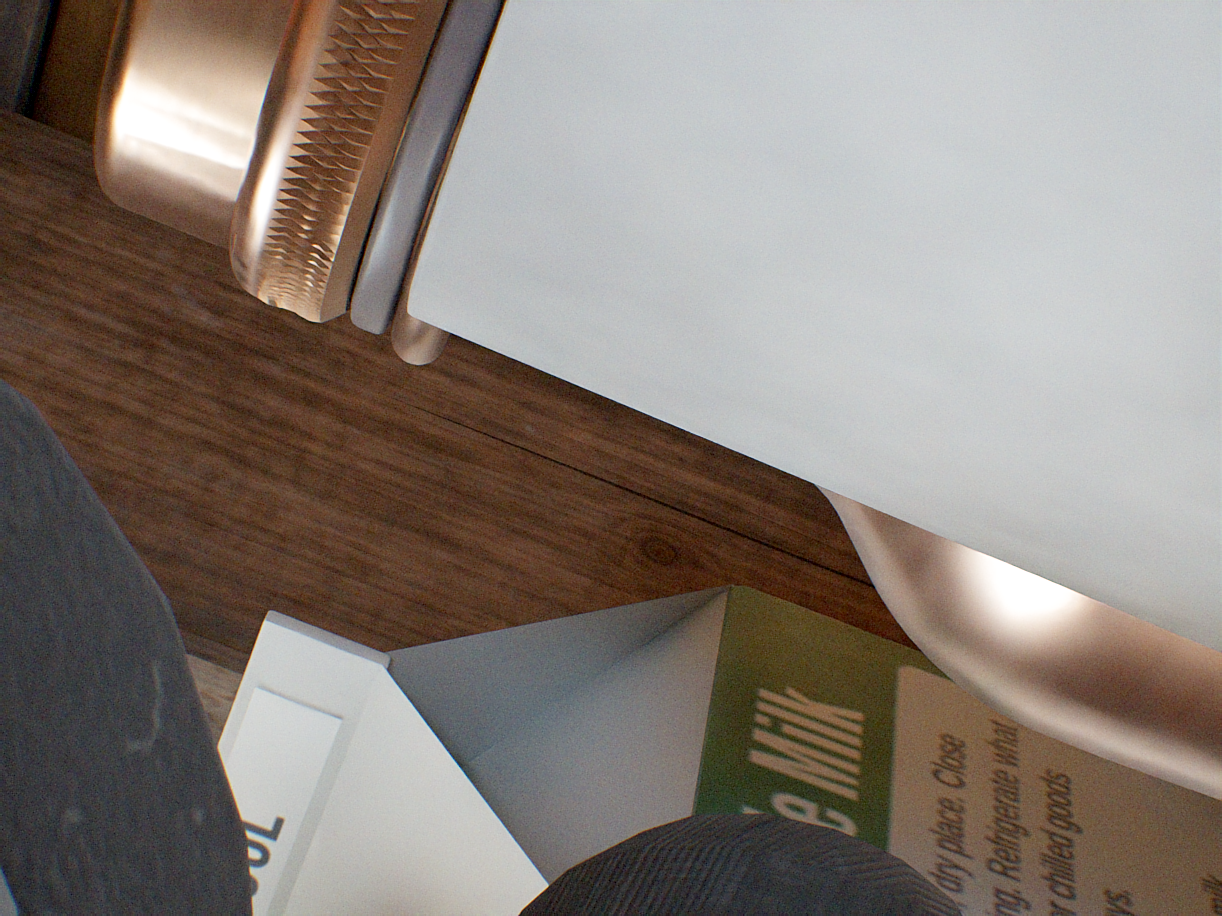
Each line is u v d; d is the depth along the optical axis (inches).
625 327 3.59
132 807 1.99
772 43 2.91
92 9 27.45
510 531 26.15
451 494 26.25
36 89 28.62
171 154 7.46
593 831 13.20
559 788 13.63
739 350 3.51
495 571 25.72
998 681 7.75
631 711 14.09
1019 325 3.19
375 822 13.24
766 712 13.95
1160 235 2.97
